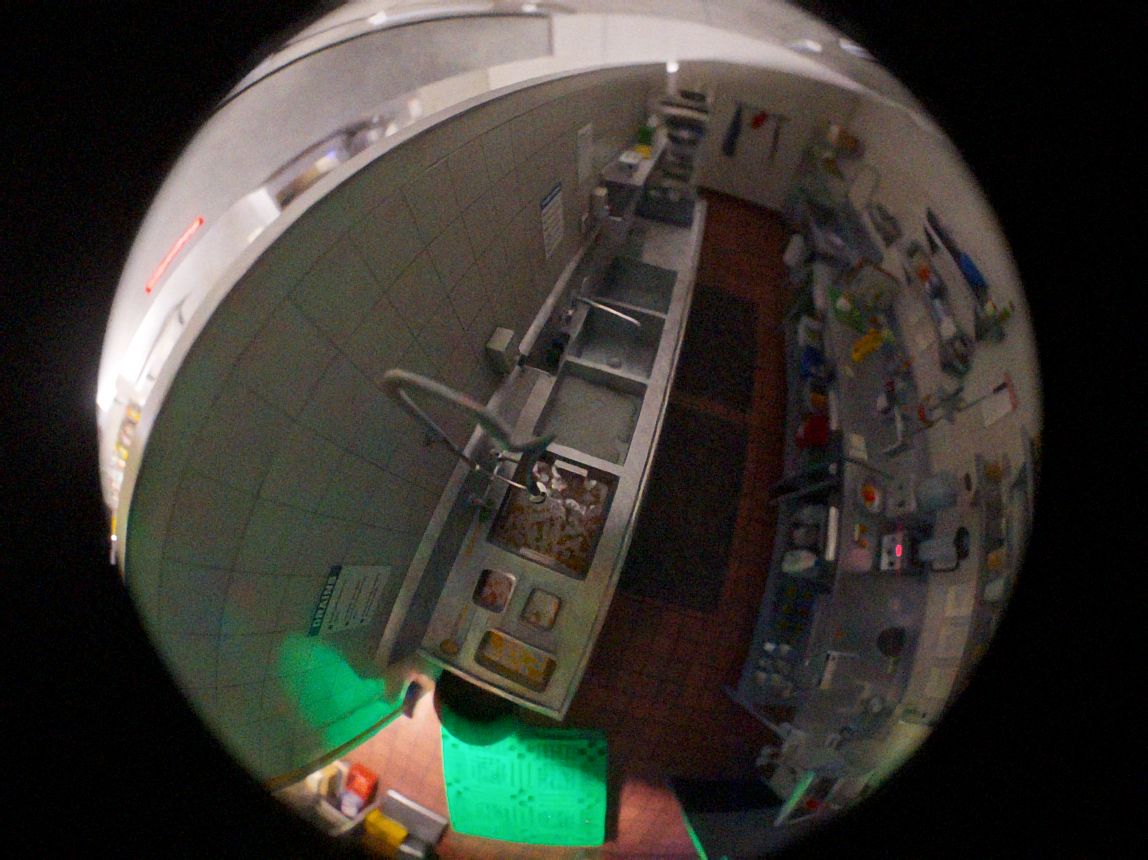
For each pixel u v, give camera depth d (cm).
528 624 102.5
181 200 44.2
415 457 81.2
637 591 187.3
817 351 221.2
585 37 224.8
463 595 112.3
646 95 169.3
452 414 94.3
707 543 197.7
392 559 81.1
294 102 73.3
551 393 153.3
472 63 170.5
